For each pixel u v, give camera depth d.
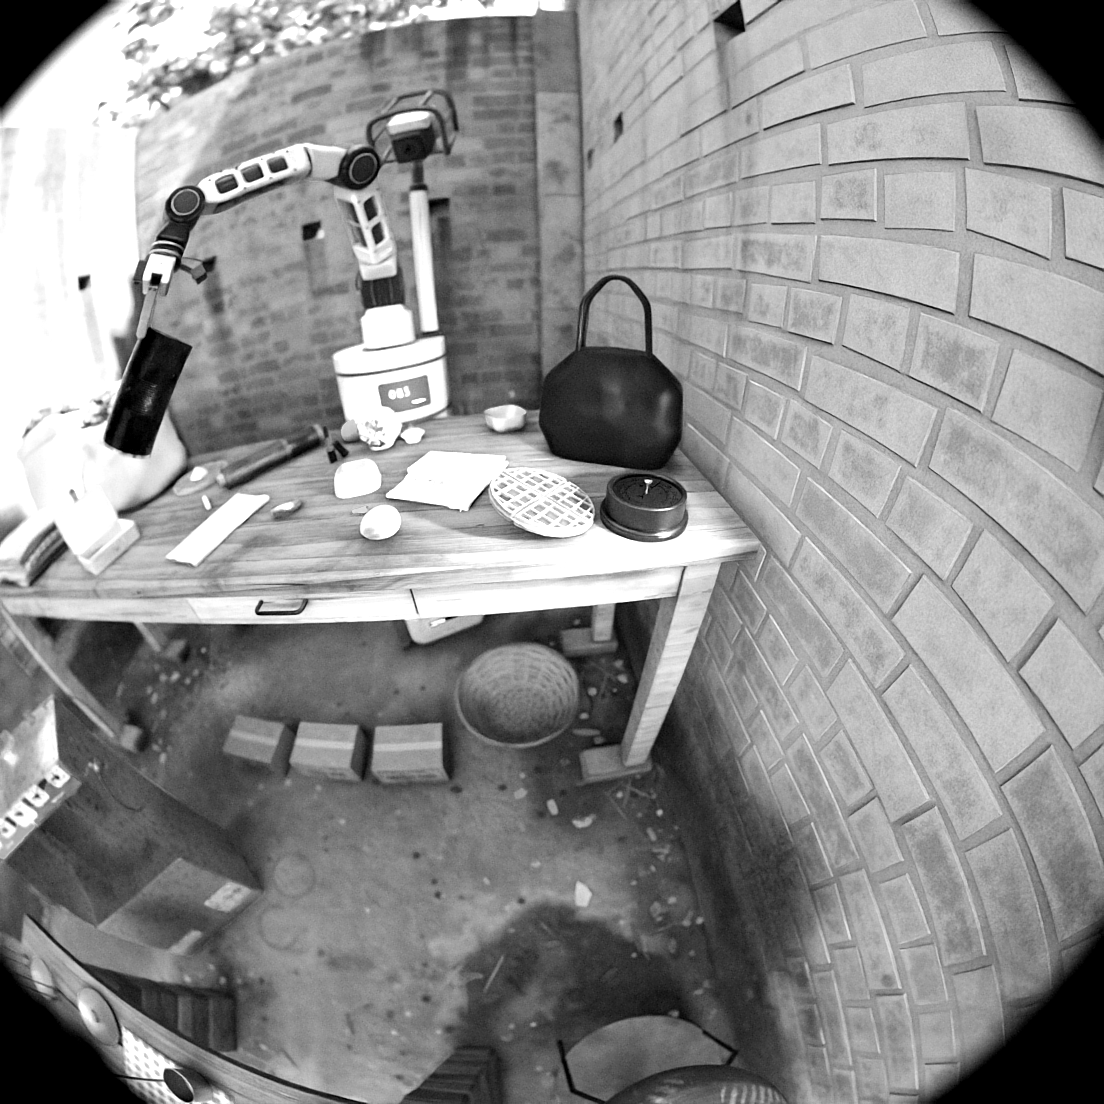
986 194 0.120
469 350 2.059
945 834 0.221
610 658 1.632
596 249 1.513
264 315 1.749
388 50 0.950
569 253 1.739
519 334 2.035
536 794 1.172
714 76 0.407
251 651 1.625
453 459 0.844
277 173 0.431
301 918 0.746
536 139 1.402
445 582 0.588
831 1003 0.245
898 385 0.331
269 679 1.505
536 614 1.851
